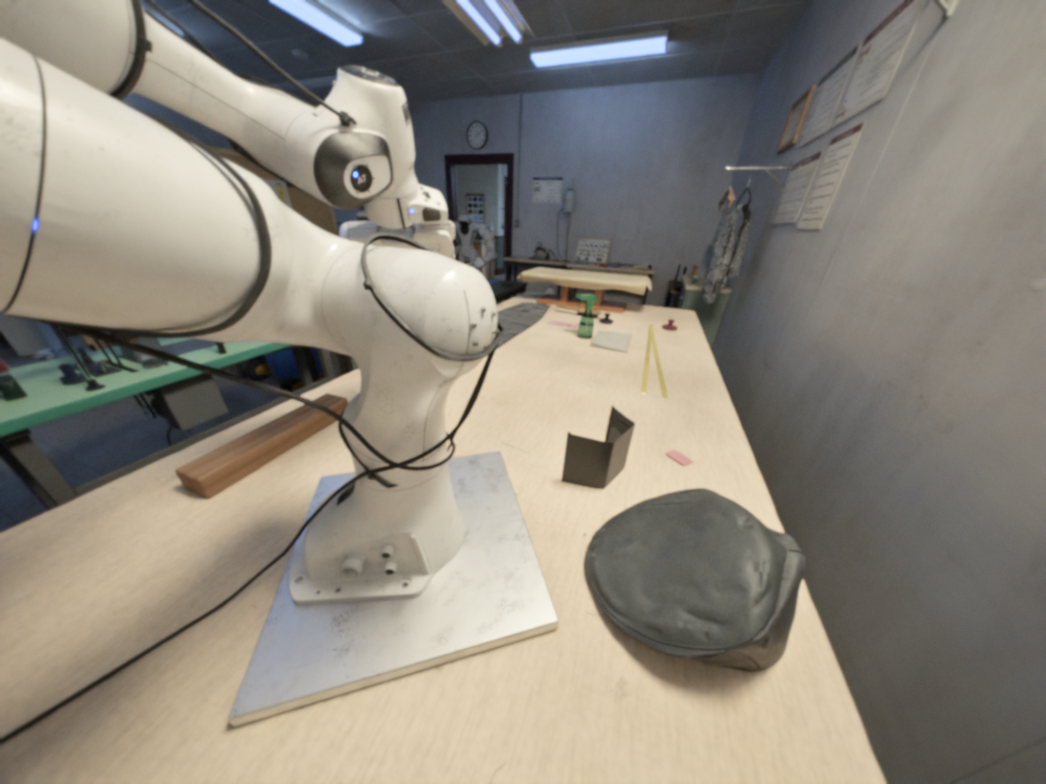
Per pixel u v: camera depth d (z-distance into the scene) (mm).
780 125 2250
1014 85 675
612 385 981
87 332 178
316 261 266
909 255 856
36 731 293
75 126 124
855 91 1314
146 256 144
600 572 424
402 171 464
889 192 987
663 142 3725
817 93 1703
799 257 1508
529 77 3565
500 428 752
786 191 1846
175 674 332
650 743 302
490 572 423
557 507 549
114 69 220
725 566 350
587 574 435
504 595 398
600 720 314
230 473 555
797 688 343
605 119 3829
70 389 1061
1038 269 563
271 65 312
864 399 906
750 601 318
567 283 1814
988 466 574
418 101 4450
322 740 295
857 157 1204
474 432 734
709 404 898
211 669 337
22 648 346
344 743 293
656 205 4000
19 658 339
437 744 295
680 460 666
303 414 691
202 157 164
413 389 284
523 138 4218
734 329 2295
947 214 768
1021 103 653
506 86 3828
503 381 975
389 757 287
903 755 611
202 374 1338
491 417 793
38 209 120
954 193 762
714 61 3054
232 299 178
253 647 355
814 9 2060
